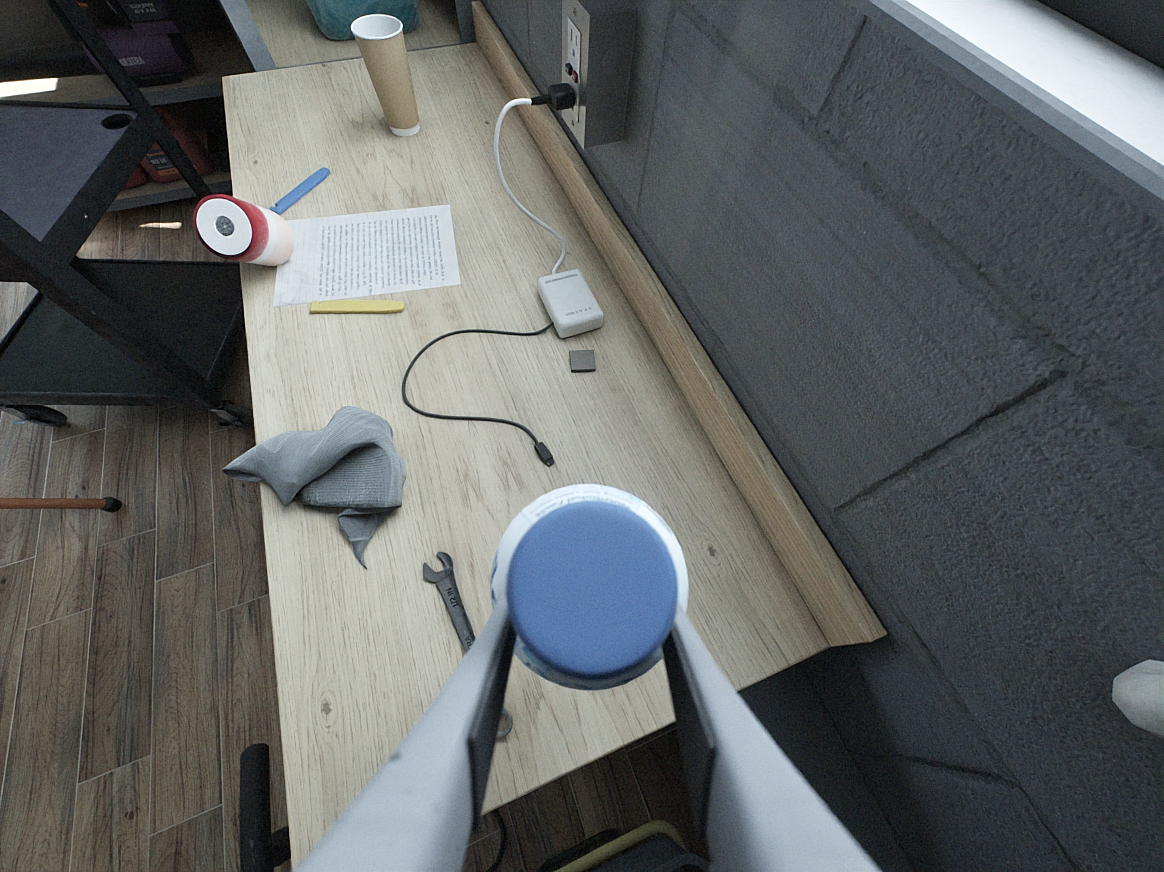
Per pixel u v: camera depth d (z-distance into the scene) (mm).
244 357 1636
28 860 1007
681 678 87
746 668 408
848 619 382
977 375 247
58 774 1077
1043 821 296
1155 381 185
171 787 1072
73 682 1162
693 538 461
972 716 321
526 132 775
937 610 320
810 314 344
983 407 249
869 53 248
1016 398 233
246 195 675
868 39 246
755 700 680
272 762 1100
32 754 1092
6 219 857
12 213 968
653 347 572
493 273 621
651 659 120
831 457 370
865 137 264
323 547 444
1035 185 201
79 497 1380
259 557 1318
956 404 263
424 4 1018
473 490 476
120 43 1544
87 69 1569
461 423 512
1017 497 248
